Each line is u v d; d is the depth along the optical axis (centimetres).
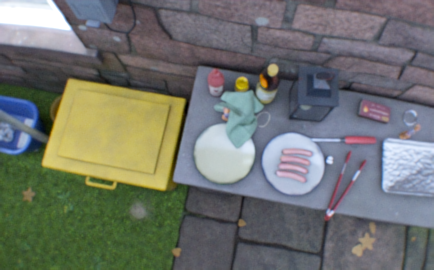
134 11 113.5
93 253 205.5
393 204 128.1
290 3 98.7
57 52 154.8
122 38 137.2
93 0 94.8
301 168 129.2
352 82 137.6
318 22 103.9
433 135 135.1
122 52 150.4
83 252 205.6
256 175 131.4
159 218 210.8
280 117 137.4
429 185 129.7
